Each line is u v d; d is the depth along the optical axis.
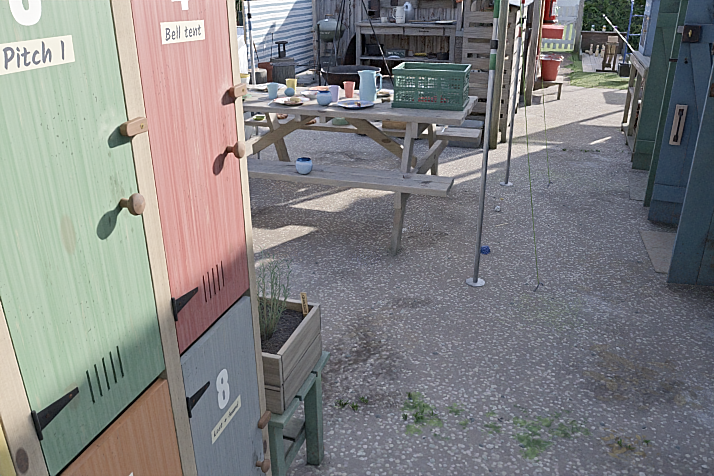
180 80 0.946
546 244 3.596
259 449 1.414
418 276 3.221
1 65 0.635
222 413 1.215
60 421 0.782
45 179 0.712
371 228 3.835
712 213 2.914
